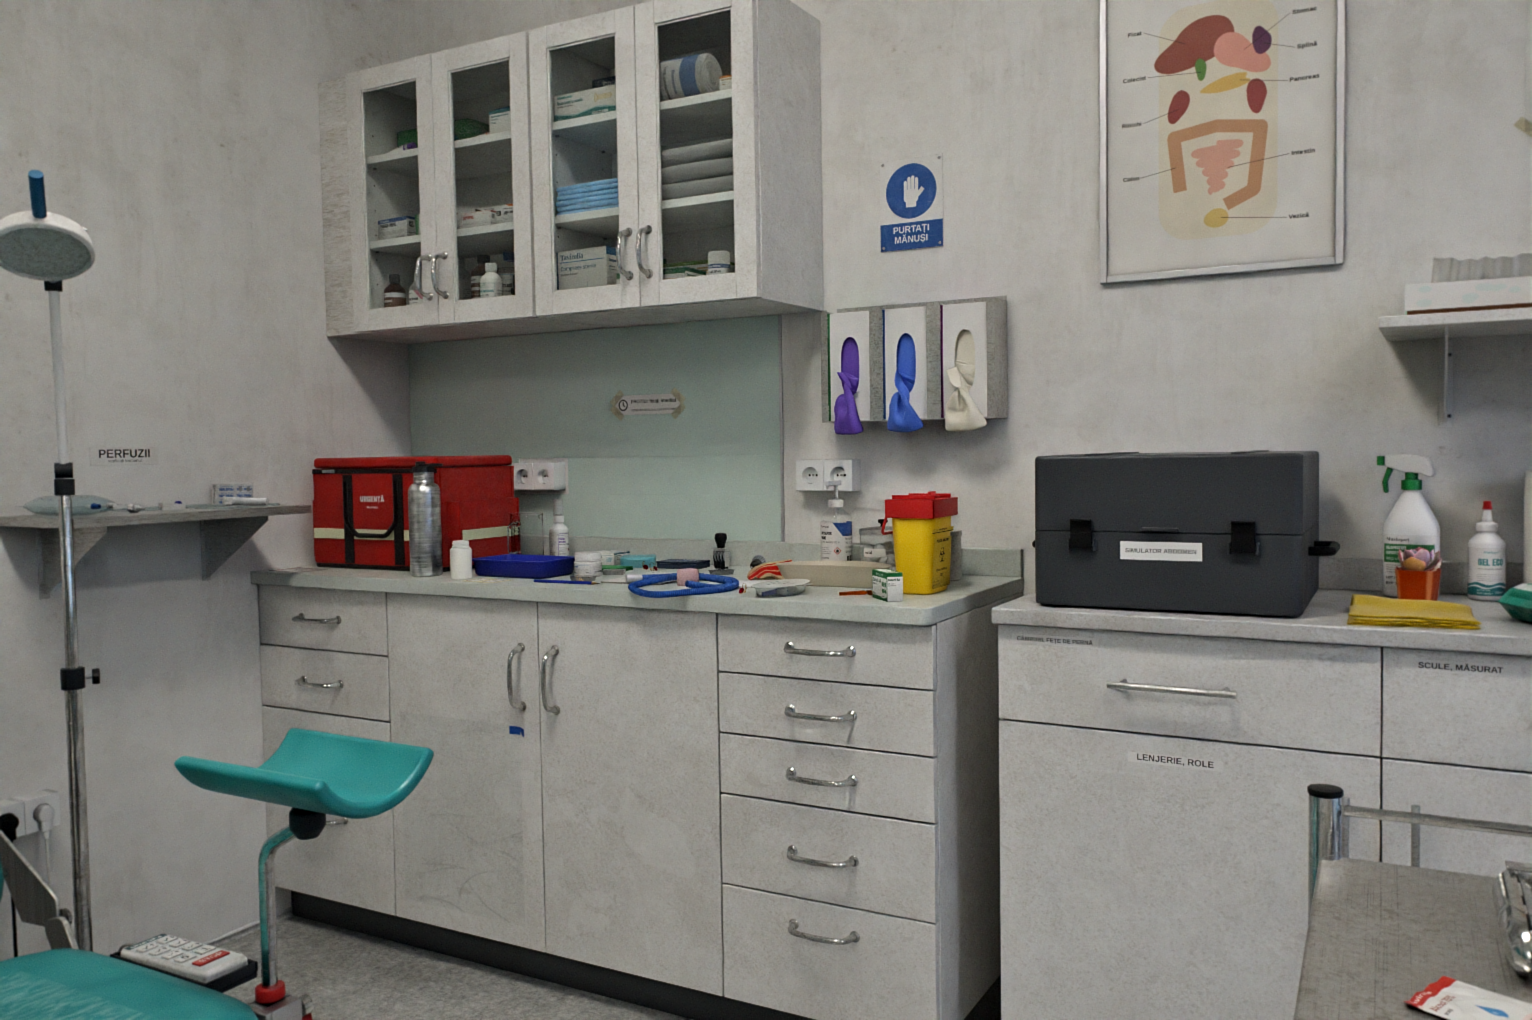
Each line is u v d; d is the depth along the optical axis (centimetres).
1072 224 248.1
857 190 271.5
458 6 327.1
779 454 284.4
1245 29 229.6
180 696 281.6
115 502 267.4
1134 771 199.5
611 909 249.3
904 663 214.0
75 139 259.0
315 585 285.9
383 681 279.1
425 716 273.0
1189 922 196.4
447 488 287.9
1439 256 216.1
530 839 259.3
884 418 262.6
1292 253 227.4
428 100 292.7
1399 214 218.9
